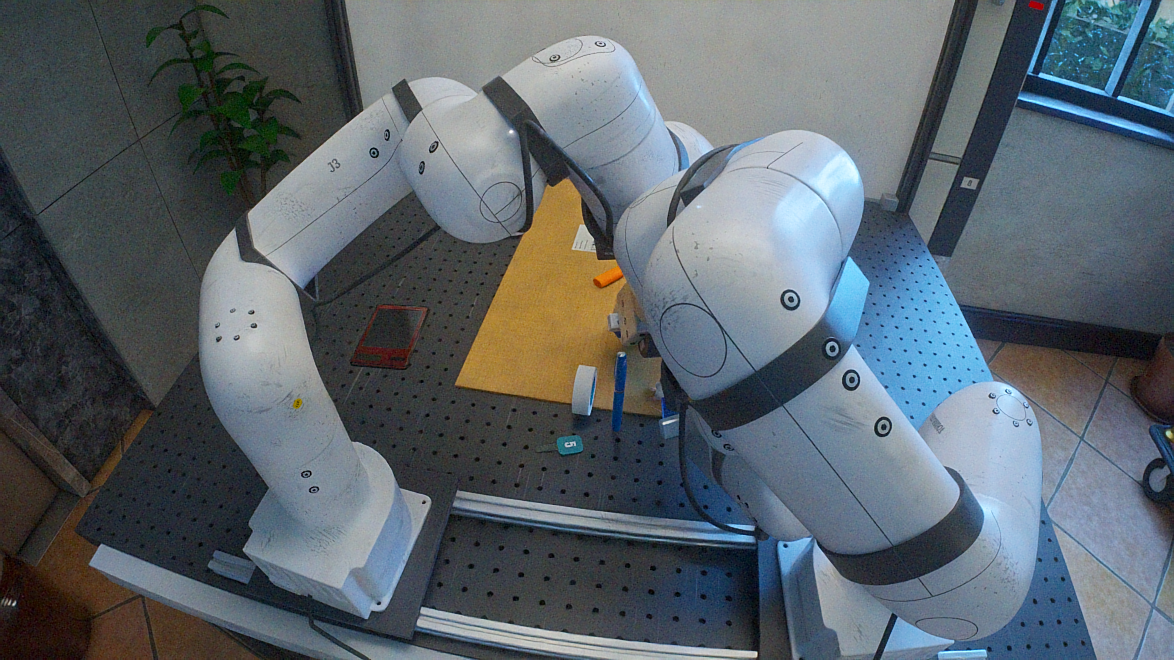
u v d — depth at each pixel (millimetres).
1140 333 1781
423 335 771
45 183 1112
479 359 733
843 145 1010
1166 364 1529
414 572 497
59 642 968
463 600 504
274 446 356
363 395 690
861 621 388
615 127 338
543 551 545
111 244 1370
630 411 673
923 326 794
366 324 786
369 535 445
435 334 772
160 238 1570
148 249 1524
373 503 467
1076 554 1269
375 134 391
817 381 204
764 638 450
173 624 1147
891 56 881
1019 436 267
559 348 749
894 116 957
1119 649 1048
